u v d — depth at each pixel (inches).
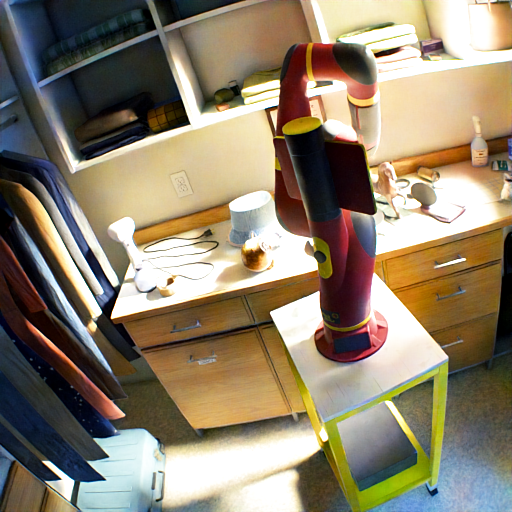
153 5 47.54
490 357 71.79
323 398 40.80
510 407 66.08
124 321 63.54
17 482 39.58
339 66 39.00
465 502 55.01
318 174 35.02
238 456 76.88
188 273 67.21
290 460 73.20
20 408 44.41
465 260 57.71
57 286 57.73
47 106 54.37
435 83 65.24
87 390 60.59
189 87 57.65
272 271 61.38
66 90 60.77
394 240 58.97
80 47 50.34
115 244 81.44
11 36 57.96
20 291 50.28
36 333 54.44
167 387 72.90
